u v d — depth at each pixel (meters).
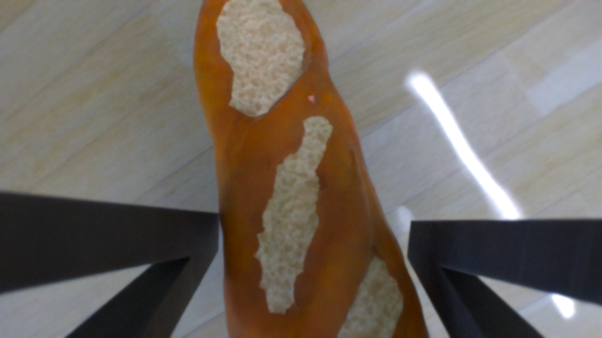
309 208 0.083
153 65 0.166
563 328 0.160
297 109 0.090
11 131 0.177
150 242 0.063
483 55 0.151
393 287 0.078
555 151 0.152
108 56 0.167
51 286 0.184
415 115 0.157
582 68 0.148
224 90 0.095
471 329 0.067
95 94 0.170
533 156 0.153
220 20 0.102
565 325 0.160
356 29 0.155
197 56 0.101
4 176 0.180
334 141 0.088
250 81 0.099
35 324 0.187
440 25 0.151
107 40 0.167
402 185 0.160
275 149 0.086
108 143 0.172
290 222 0.082
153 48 0.165
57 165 0.176
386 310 0.076
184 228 0.077
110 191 0.175
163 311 0.070
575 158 0.152
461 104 0.154
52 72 0.171
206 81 0.099
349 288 0.075
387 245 0.083
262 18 0.106
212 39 0.101
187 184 0.170
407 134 0.158
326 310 0.073
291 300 0.076
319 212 0.081
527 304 0.160
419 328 0.077
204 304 0.176
